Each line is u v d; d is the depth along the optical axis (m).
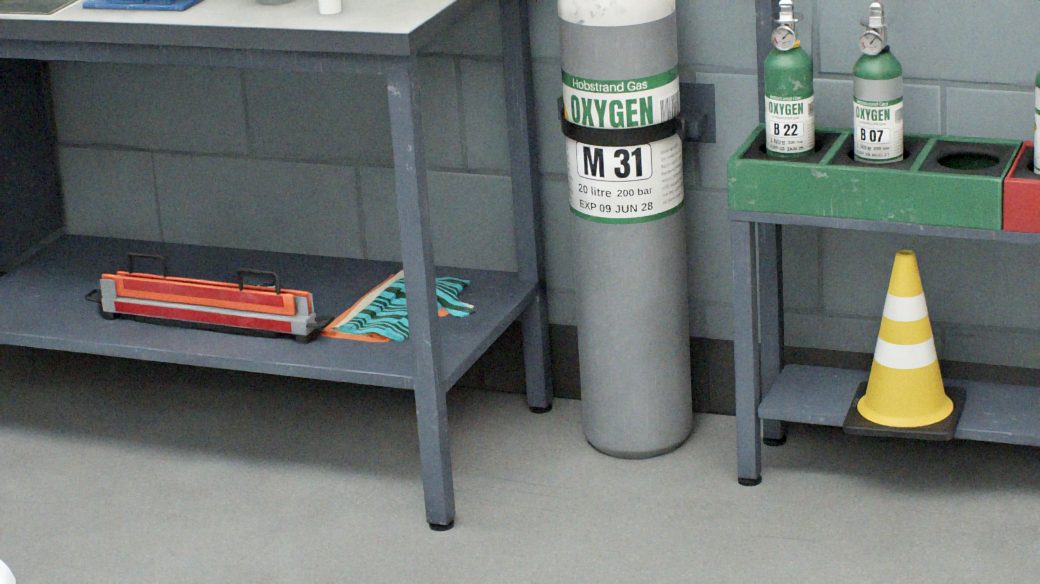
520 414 4.374
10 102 4.450
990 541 3.797
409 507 4.052
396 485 4.134
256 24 3.686
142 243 4.586
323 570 3.859
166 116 4.510
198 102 4.470
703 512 3.965
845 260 4.101
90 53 3.856
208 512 4.079
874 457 4.112
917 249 4.042
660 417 4.132
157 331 4.163
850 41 3.940
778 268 4.052
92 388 4.607
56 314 4.269
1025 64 3.840
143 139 4.550
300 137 4.415
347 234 4.461
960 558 3.752
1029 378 4.057
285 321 4.064
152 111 4.517
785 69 3.787
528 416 4.364
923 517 3.892
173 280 4.164
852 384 4.050
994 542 3.793
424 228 3.757
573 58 3.908
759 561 3.793
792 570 3.758
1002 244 3.979
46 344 4.178
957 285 4.040
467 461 4.205
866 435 3.858
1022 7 3.804
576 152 3.978
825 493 3.998
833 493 3.996
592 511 3.996
